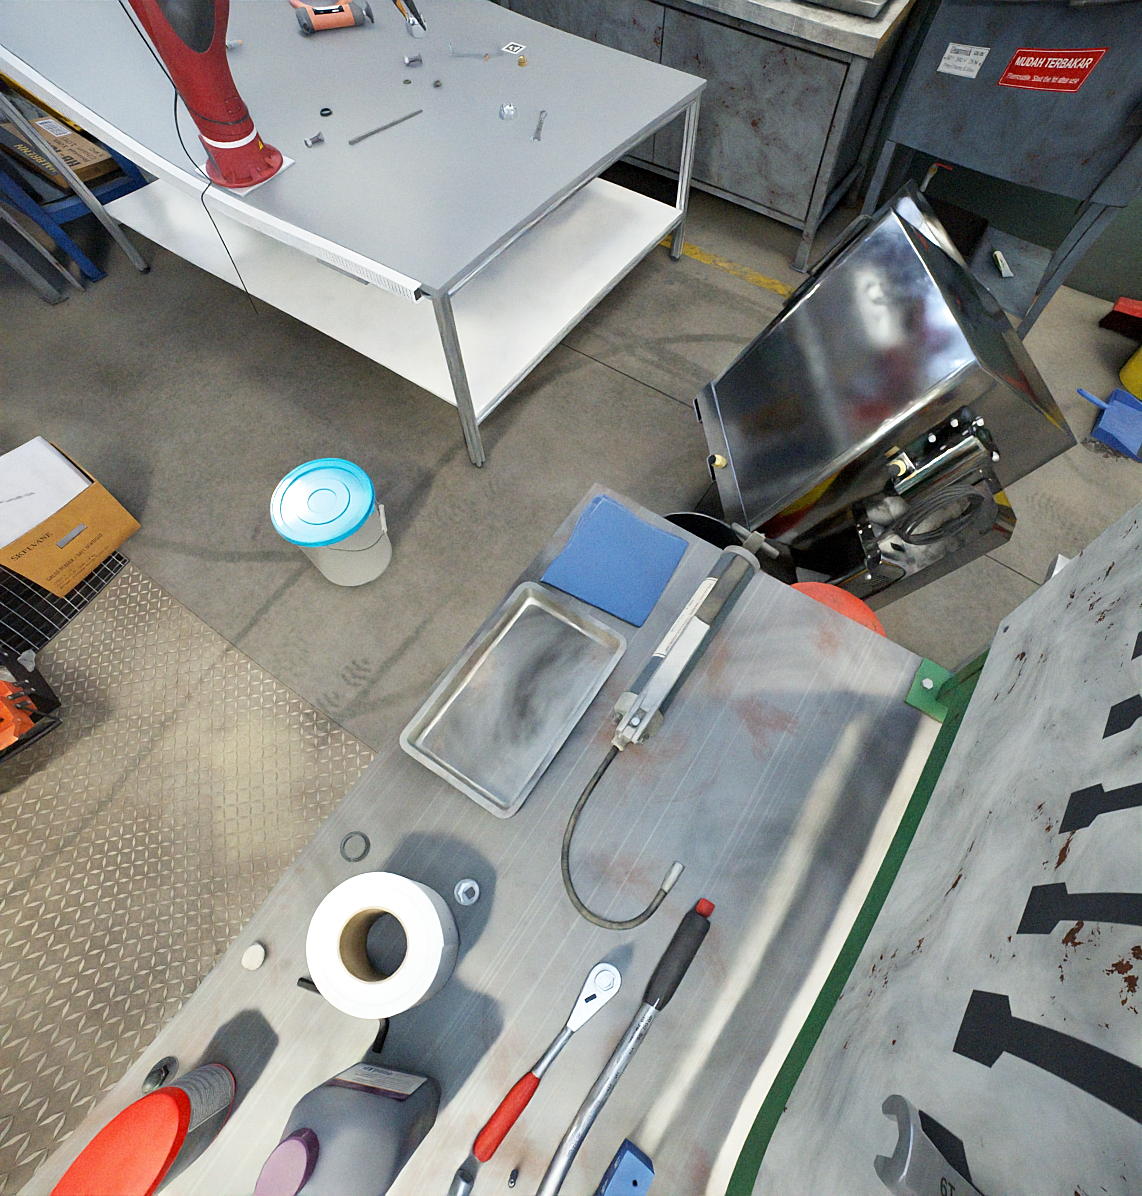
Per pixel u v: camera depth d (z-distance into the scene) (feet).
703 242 8.939
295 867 2.773
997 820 1.701
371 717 5.957
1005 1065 1.151
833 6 6.362
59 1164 2.377
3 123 8.578
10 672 5.612
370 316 7.160
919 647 6.340
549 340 7.024
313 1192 1.798
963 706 2.710
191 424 7.439
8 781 5.627
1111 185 6.369
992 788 1.846
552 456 7.285
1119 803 1.230
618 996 2.584
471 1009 2.551
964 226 8.226
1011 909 1.384
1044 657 1.984
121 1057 4.771
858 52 6.288
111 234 8.212
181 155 5.964
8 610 6.434
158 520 6.854
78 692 5.987
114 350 7.994
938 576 5.766
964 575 6.699
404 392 7.660
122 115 6.124
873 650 3.260
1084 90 6.083
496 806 2.811
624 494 7.076
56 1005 4.925
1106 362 8.162
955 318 4.294
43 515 6.140
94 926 5.122
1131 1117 0.961
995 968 1.314
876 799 2.942
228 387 7.690
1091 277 8.586
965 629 6.431
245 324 8.173
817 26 6.322
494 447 7.327
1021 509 7.080
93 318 8.244
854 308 5.015
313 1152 1.778
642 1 7.120
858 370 4.905
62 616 6.421
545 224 7.899
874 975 1.866
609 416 7.547
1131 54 5.920
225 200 5.704
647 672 3.001
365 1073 2.248
